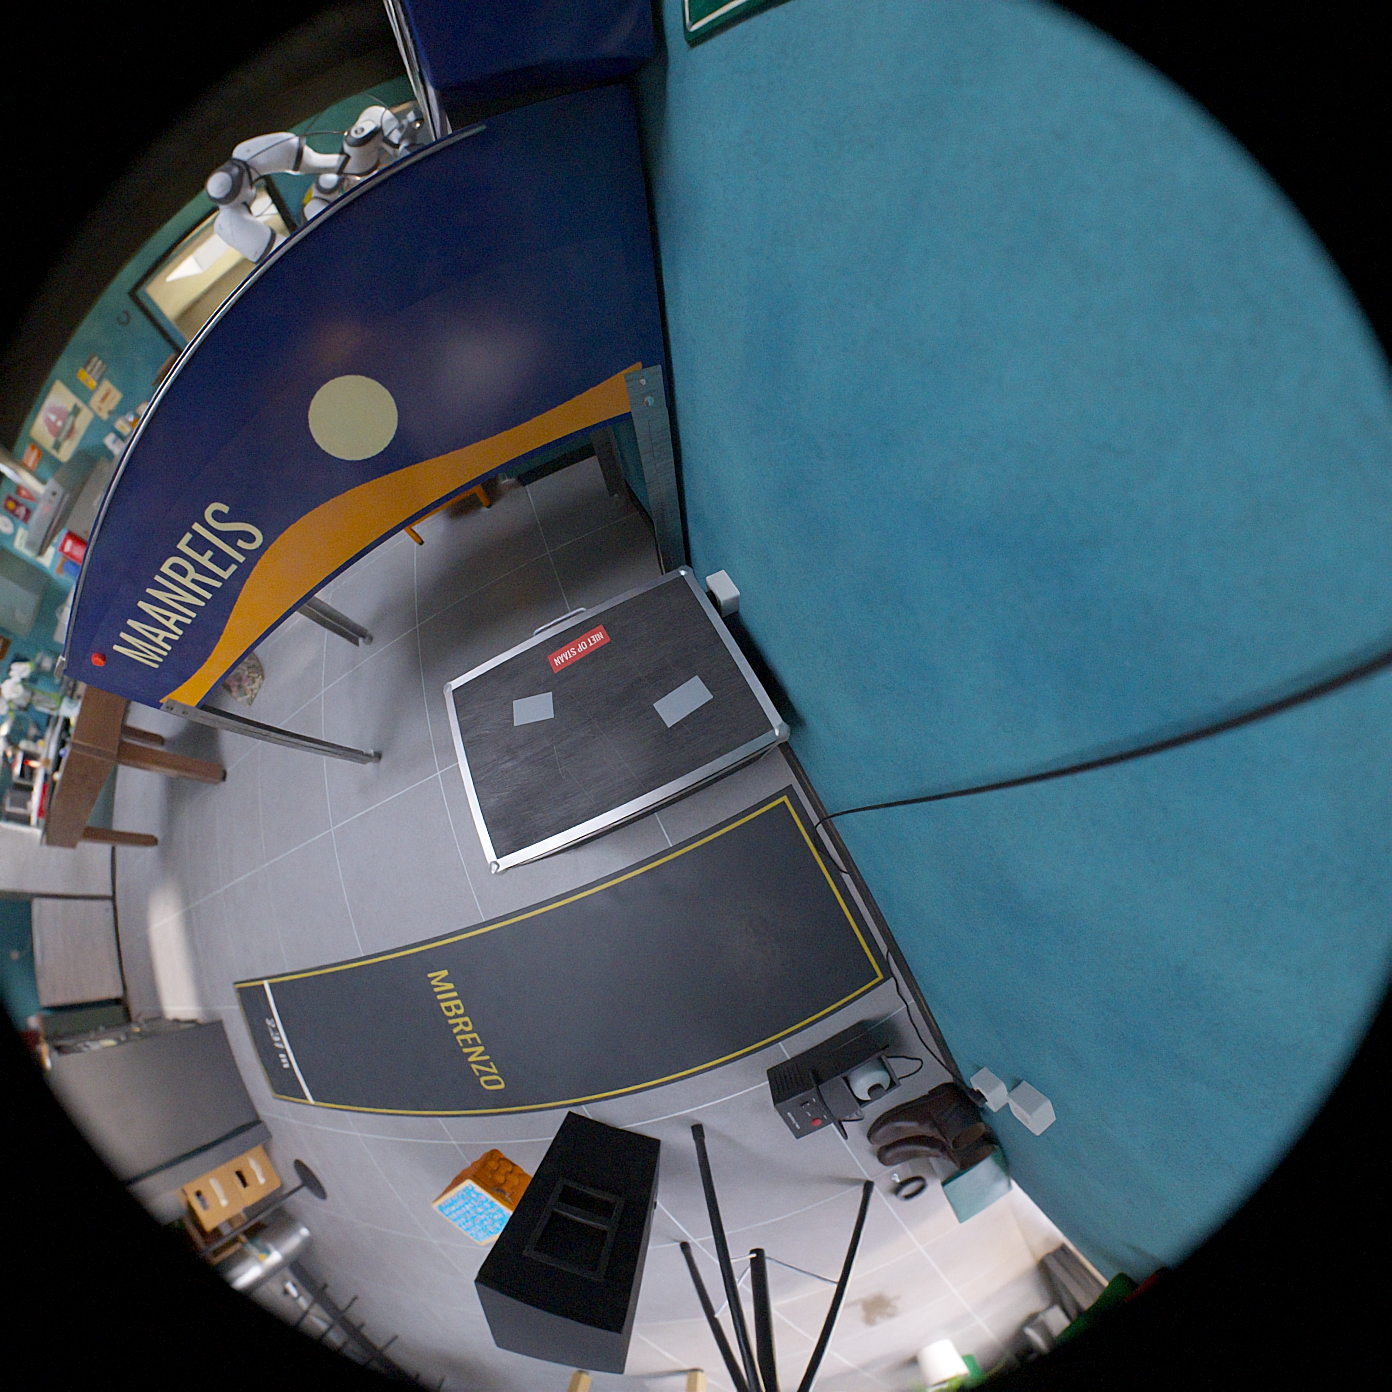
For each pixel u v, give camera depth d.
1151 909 0.102
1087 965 0.154
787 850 0.804
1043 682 0.174
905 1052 0.563
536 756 0.563
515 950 0.729
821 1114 0.430
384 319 0.201
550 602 1.106
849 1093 0.446
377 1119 0.436
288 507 0.289
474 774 0.555
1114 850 0.135
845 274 0.143
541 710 0.591
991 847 0.271
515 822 0.524
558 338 0.327
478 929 0.748
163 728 1.078
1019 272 0.067
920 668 0.298
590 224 0.213
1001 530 0.164
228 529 0.239
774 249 0.168
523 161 0.124
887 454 0.217
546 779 0.548
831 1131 0.485
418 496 0.413
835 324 0.180
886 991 0.644
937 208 0.070
